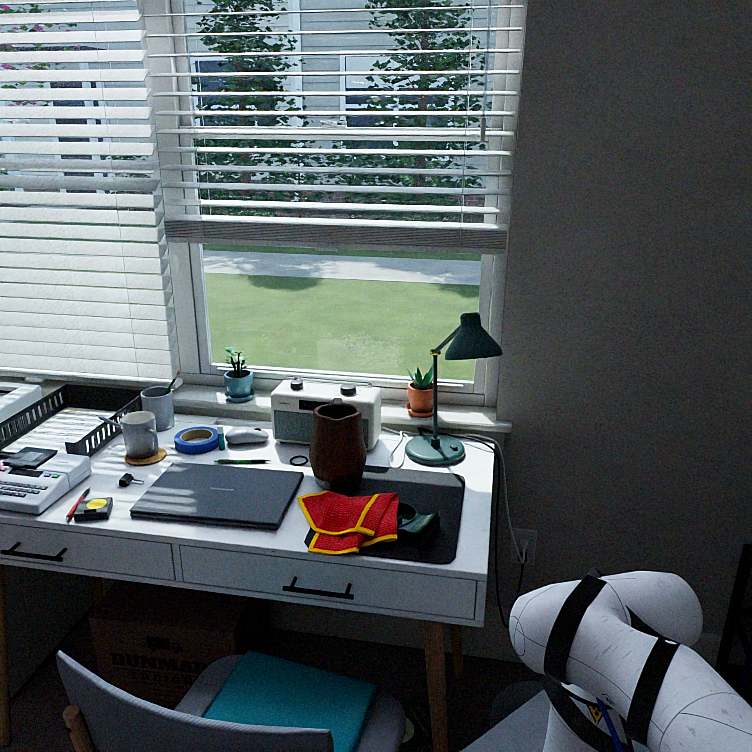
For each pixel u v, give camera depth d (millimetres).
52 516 1446
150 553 1407
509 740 1114
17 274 1960
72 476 1540
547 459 1825
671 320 1639
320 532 1378
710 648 1917
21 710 1887
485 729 1833
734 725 661
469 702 1917
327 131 1664
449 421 1807
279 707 1313
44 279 1937
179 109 1789
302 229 1729
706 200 1533
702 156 1504
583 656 804
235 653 1783
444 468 1650
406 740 1799
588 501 1846
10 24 1691
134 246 1869
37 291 1963
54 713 1878
